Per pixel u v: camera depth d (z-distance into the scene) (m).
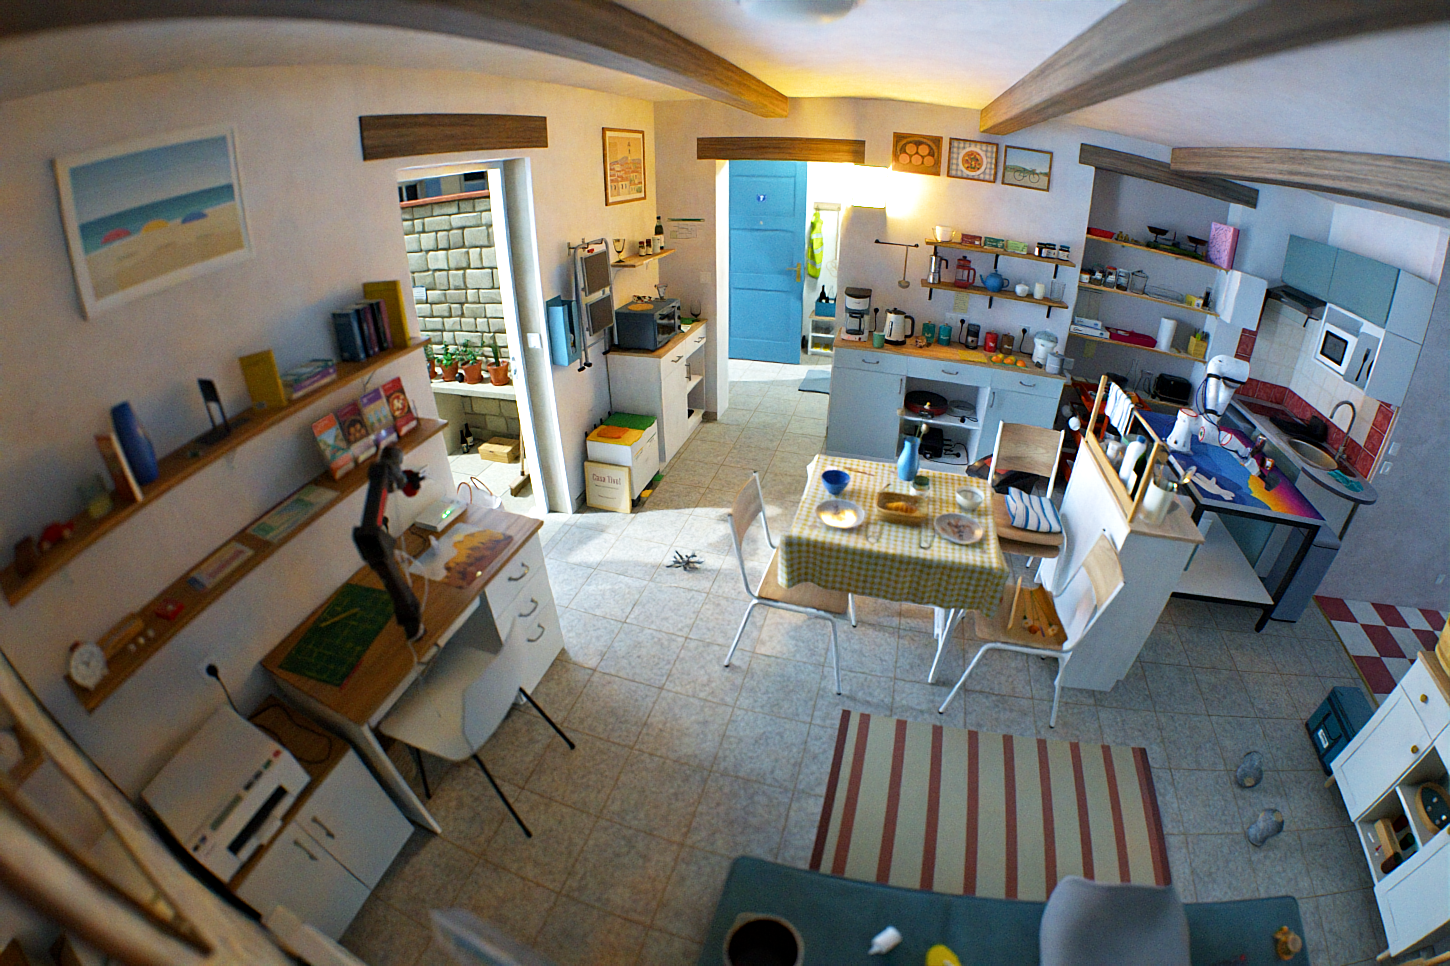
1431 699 1.023
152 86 0.818
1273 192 2.550
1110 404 2.307
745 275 5.693
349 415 1.731
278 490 1.567
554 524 3.531
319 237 1.541
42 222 0.660
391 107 1.658
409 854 1.666
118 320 0.941
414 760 2.029
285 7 0.548
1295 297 2.581
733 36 1.739
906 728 2.218
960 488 2.328
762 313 5.854
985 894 1.555
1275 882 1.261
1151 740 1.996
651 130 3.733
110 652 0.919
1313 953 0.947
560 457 3.424
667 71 1.718
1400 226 1.740
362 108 1.538
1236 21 0.473
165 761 1.118
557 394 3.245
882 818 1.867
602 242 3.169
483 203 3.487
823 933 1.191
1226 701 2.086
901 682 2.444
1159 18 0.677
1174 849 1.535
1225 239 2.850
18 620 0.709
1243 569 2.596
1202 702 2.114
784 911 1.251
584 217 3.156
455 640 2.237
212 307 1.222
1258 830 1.424
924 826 1.820
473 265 3.757
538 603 2.360
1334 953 0.899
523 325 3.037
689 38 1.764
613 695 2.404
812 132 3.491
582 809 1.915
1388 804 1.127
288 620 1.638
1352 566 2.418
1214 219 2.954
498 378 3.903
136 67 0.707
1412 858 0.834
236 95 1.076
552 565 3.182
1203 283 3.202
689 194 3.956
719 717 2.310
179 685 1.201
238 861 0.995
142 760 1.038
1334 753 1.553
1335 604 2.505
